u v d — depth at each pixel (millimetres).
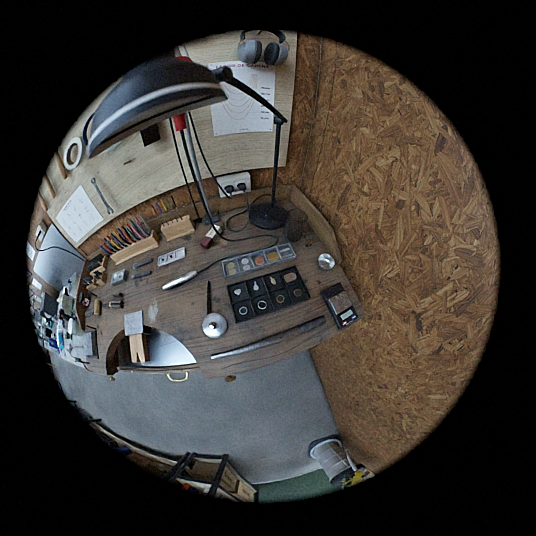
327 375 778
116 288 369
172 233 476
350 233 401
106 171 188
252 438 612
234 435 621
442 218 105
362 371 418
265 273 423
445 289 119
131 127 53
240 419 731
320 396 843
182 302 368
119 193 282
